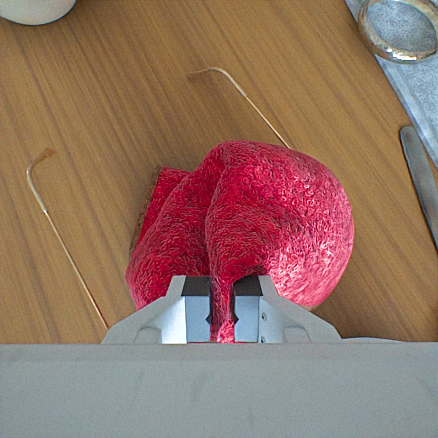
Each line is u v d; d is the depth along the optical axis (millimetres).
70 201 176
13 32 205
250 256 95
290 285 117
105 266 167
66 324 158
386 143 196
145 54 205
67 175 180
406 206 185
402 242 179
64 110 191
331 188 135
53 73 198
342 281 171
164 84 200
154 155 186
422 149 194
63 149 184
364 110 202
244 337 90
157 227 131
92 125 189
